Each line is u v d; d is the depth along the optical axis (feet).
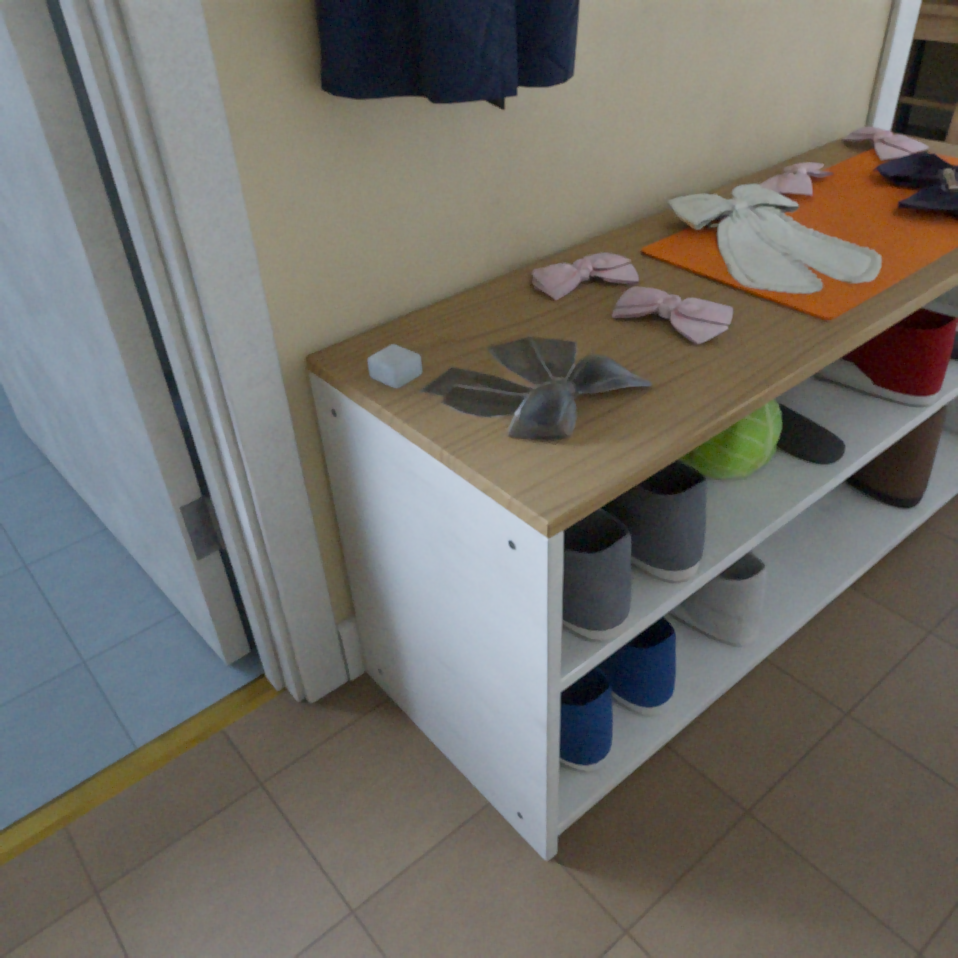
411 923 2.754
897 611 3.696
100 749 3.344
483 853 2.927
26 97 2.253
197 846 3.002
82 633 3.839
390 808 3.079
